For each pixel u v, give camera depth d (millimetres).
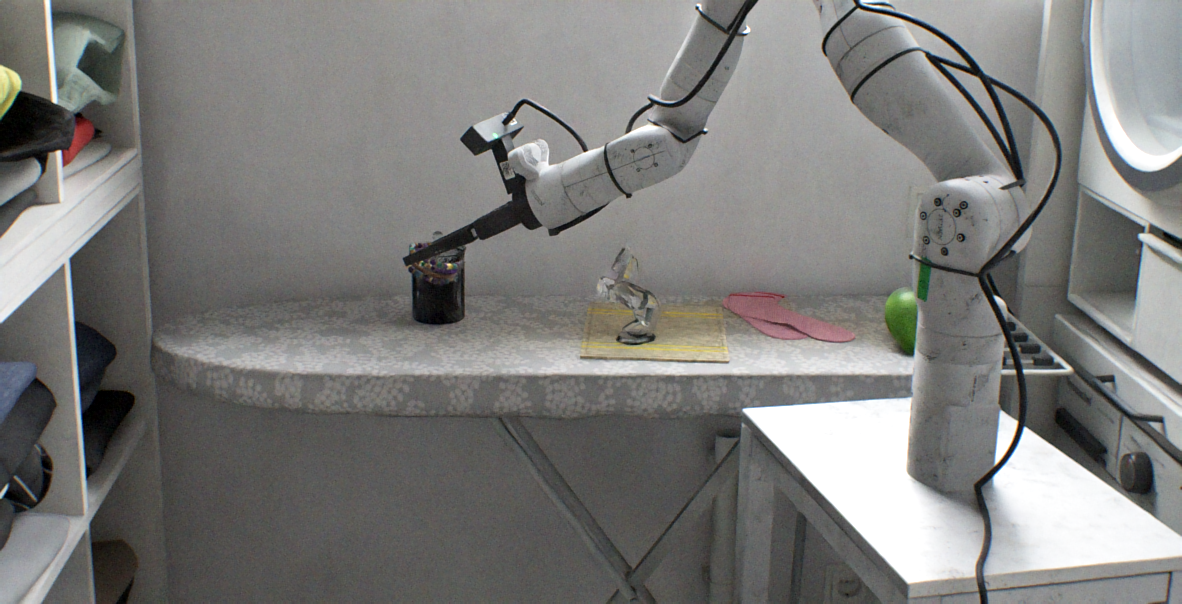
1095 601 1446
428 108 2176
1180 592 1465
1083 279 2152
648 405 1900
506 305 2168
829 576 2405
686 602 2412
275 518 2334
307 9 2129
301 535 2344
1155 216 1868
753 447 1796
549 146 2201
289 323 2068
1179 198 1731
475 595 2388
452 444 2317
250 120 2166
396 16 2138
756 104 2201
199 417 2283
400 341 1999
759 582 1856
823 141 2222
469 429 2312
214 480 2311
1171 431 1797
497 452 2325
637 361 1935
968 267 1527
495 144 1892
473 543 2364
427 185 2206
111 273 2116
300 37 2139
